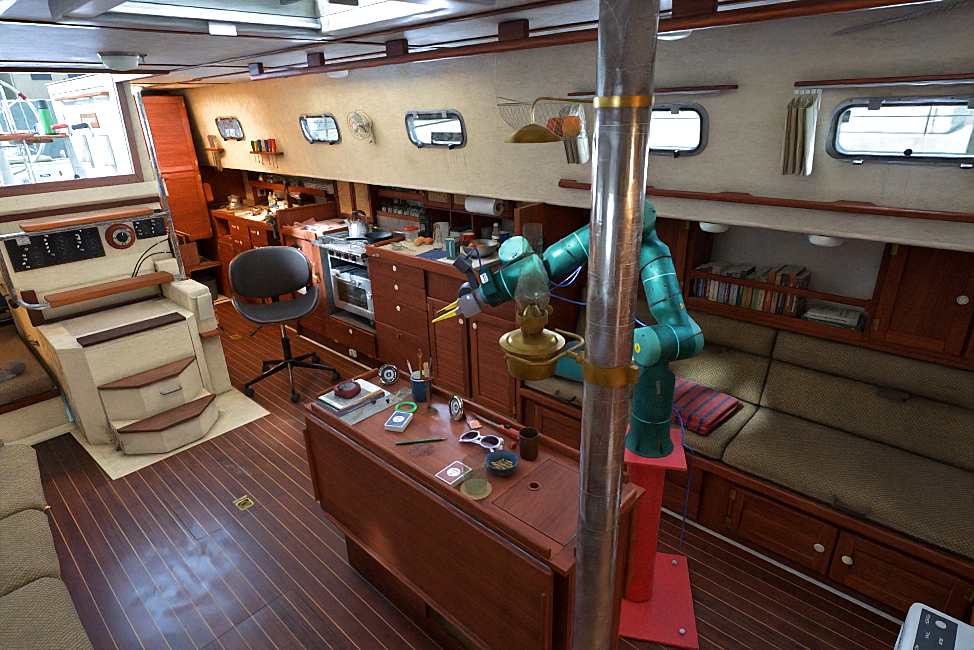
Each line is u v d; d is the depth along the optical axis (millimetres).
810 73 1703
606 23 686
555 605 1379
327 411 1879
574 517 1403
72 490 2745
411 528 1648
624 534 1512
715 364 2602
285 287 3757
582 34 1408
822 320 2326
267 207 5279
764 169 1926
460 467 1581
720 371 2585
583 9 1395
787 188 1905
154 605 2083
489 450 1687
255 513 2543
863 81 1577
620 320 819
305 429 1960
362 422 1862
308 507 2569
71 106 4167
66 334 3084
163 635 1961
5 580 1691
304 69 2293
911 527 1817
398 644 1898
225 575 2207
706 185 2092
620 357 843
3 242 3052
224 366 3606
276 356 4170
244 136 4467
